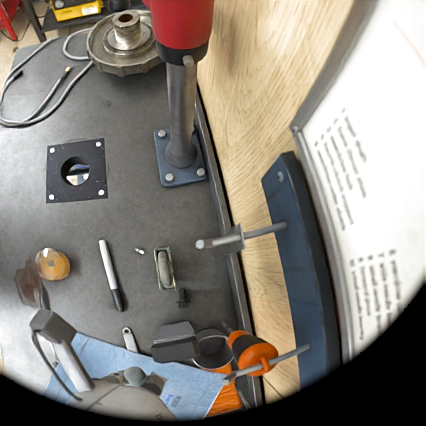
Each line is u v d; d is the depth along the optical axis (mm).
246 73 284
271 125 239
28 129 579
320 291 129
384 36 78
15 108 613
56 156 541
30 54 714
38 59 700
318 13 137
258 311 304
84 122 584
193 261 424
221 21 337
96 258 430
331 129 128
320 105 136
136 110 595
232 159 392
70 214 475
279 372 202
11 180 512
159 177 512
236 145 362
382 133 88
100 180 512
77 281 405
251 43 254
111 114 592
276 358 122
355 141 108
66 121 587
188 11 219
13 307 363
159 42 268
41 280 401
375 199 92
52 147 553
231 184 414
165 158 520
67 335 119
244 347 147
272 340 241
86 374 101
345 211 116
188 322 348
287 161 182
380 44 81
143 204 485
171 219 468
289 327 198
